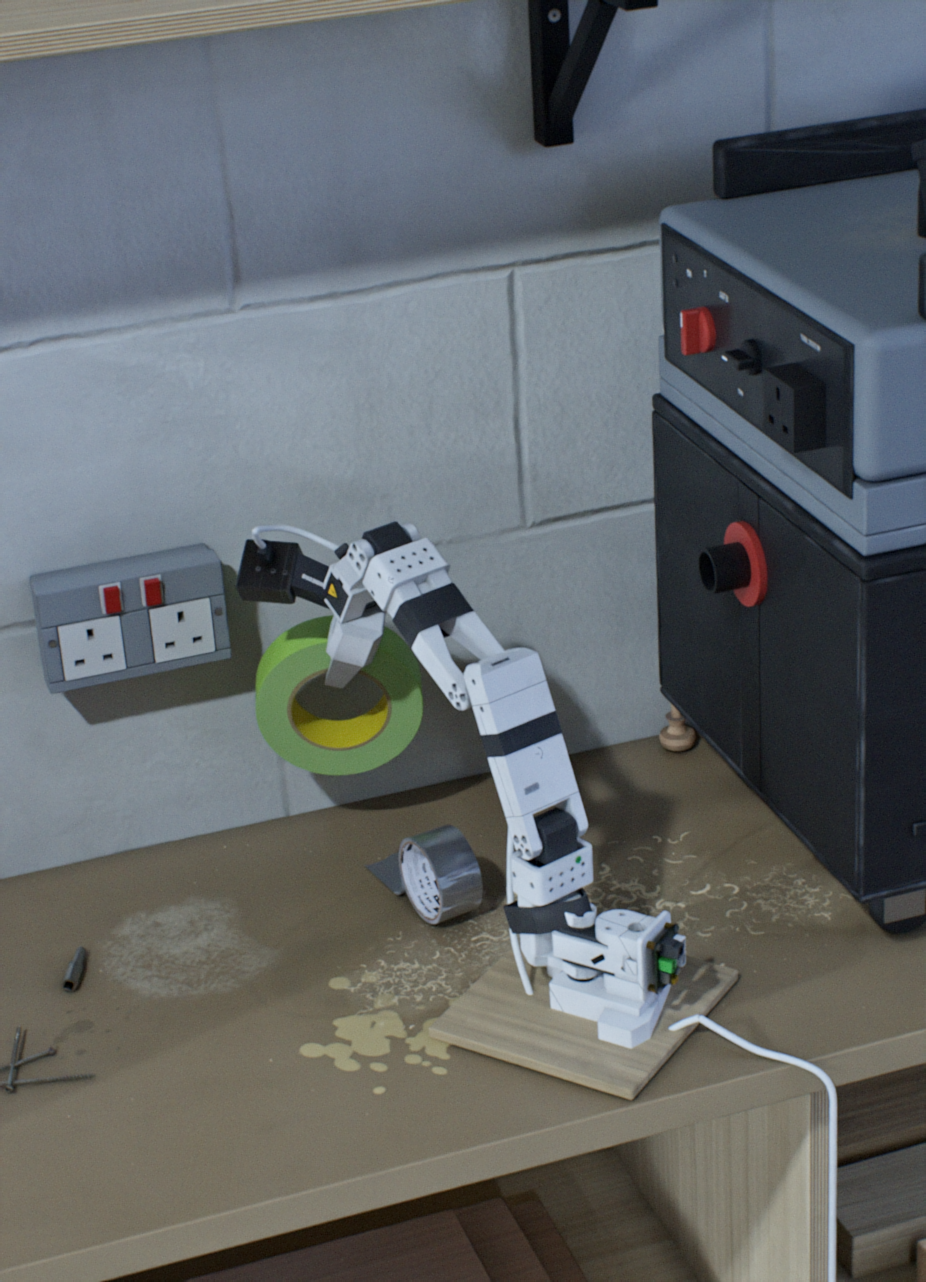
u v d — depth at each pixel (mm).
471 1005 1812
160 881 2015
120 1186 1663
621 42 1922
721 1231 2057
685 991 1812
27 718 1987
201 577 1937
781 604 1810
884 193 1894
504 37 1890
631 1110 1710
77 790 2027
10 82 1783
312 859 2032
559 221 1965
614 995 1775
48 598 1902
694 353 1850
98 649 1931
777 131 1903
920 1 1991
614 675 2152
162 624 1941
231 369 1925
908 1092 2286
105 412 1906
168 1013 1844
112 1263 1619
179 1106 1740
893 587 1678
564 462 2053
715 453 1875
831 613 1729
